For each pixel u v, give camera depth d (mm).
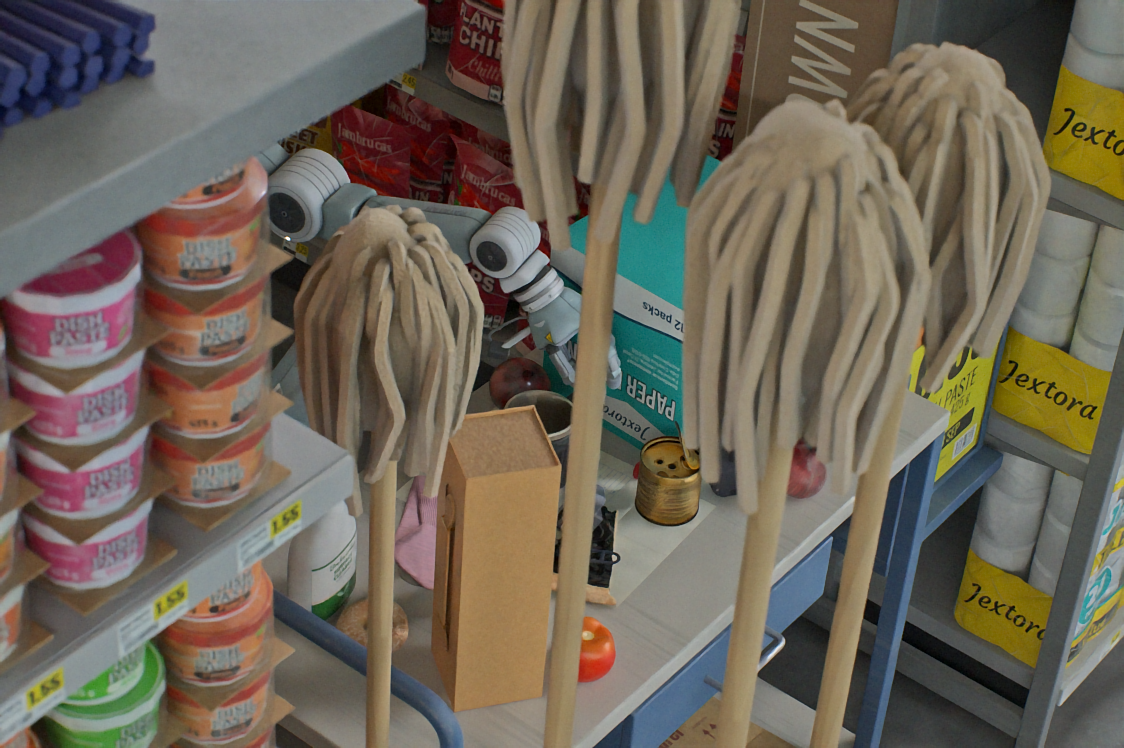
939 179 1691
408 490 3030
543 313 2921
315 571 2763
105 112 1495
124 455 1649
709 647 2895
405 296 2112
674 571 2948
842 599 2016
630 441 3130
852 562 1988
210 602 1859
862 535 1967
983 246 1710
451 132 4538
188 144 1486
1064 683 3866
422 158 4502
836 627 2037
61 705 1796
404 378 2171
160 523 1785
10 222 1396
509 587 2638
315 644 2806
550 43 1586
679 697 2883
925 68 1699
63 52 1466
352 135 4435
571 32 1579
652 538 2991
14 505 1585
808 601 3097
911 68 1711
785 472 1754
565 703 2047
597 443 1875
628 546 2976
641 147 1626
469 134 4424
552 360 2939
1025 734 3900
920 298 1627
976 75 1691
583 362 1823
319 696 2741
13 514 1589
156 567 1747
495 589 2633
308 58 1562
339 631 2586
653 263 3026
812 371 1647
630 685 2789
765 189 1577
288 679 2759
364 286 2109
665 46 1573
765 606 1837
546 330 2925
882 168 1592
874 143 1588
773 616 3019
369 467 2217
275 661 1939
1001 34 3709
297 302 2160
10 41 1470
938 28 3426
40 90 1481
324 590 2790
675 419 3050
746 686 1885
